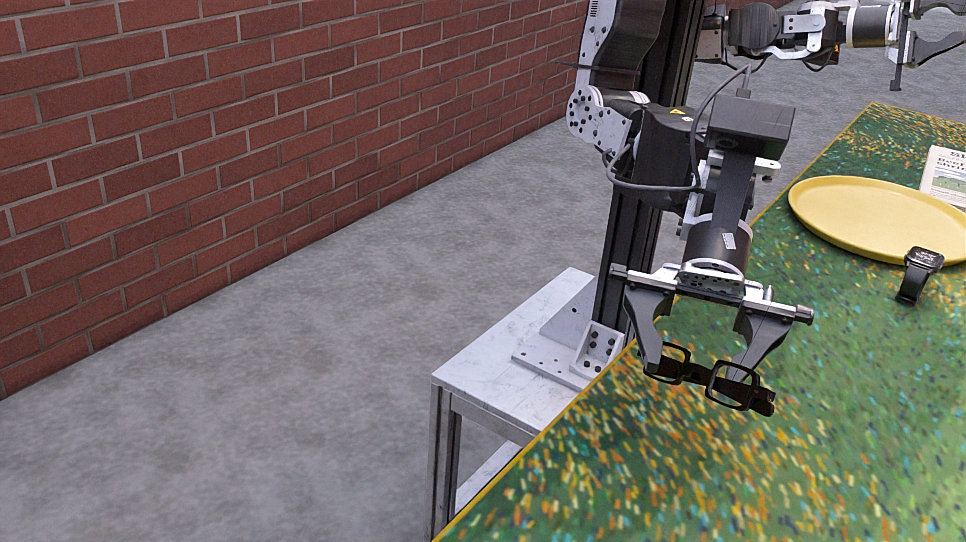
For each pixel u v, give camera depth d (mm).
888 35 1090
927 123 1621
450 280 2407
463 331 2185
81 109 1738
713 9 1199
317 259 2455
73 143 1750
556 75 3517
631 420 773
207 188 2105
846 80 4595
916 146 1499
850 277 1048
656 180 807
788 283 1022
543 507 670
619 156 821
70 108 1716
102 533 1528
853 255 1102
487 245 2610
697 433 763
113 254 1934
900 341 926
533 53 3283
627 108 832
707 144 701
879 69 4856
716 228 703
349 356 2053
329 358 2040
